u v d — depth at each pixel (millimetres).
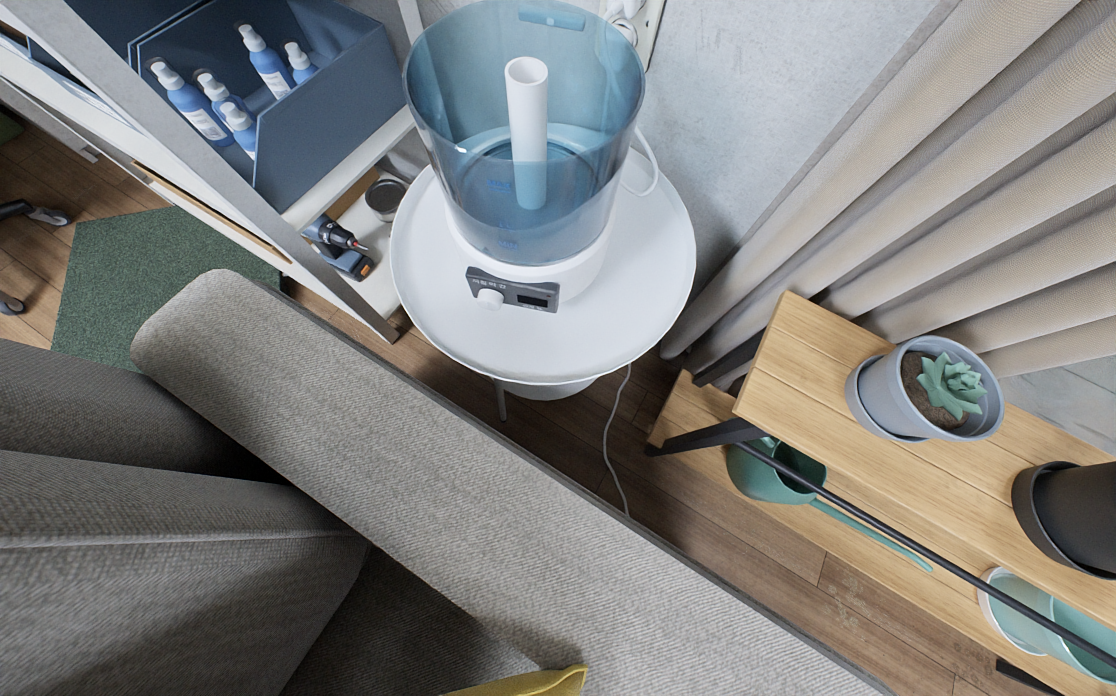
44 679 196
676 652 319
